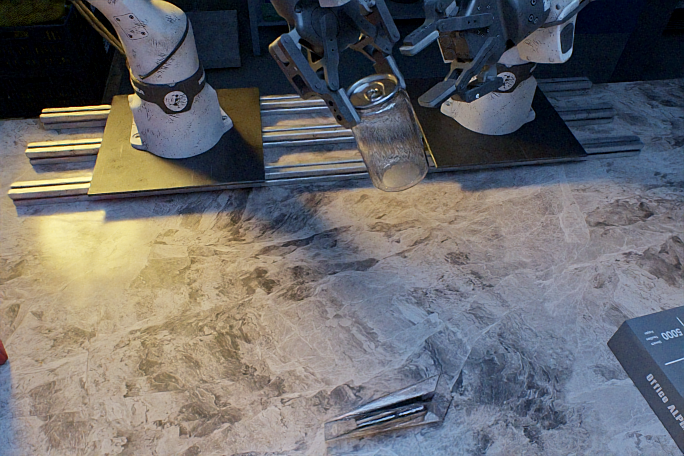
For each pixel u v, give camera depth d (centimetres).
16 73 213.1
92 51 234.4
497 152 95.0
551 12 56.9
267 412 64.5
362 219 87.5
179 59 80.5
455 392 67.0
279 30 319.6
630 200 92.6
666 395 63.3
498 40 55.2
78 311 73.7
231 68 288.1
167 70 80.5
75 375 67.1
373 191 92.3
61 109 101.3
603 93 116.2
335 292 77.2
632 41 269.3
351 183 93.6
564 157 95.0
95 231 84.0
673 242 85.9
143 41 76.4
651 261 83.0
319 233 85.1
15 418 63.1
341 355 70.1
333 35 47.5
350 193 91.8
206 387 66.5
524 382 68.2
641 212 90.6
